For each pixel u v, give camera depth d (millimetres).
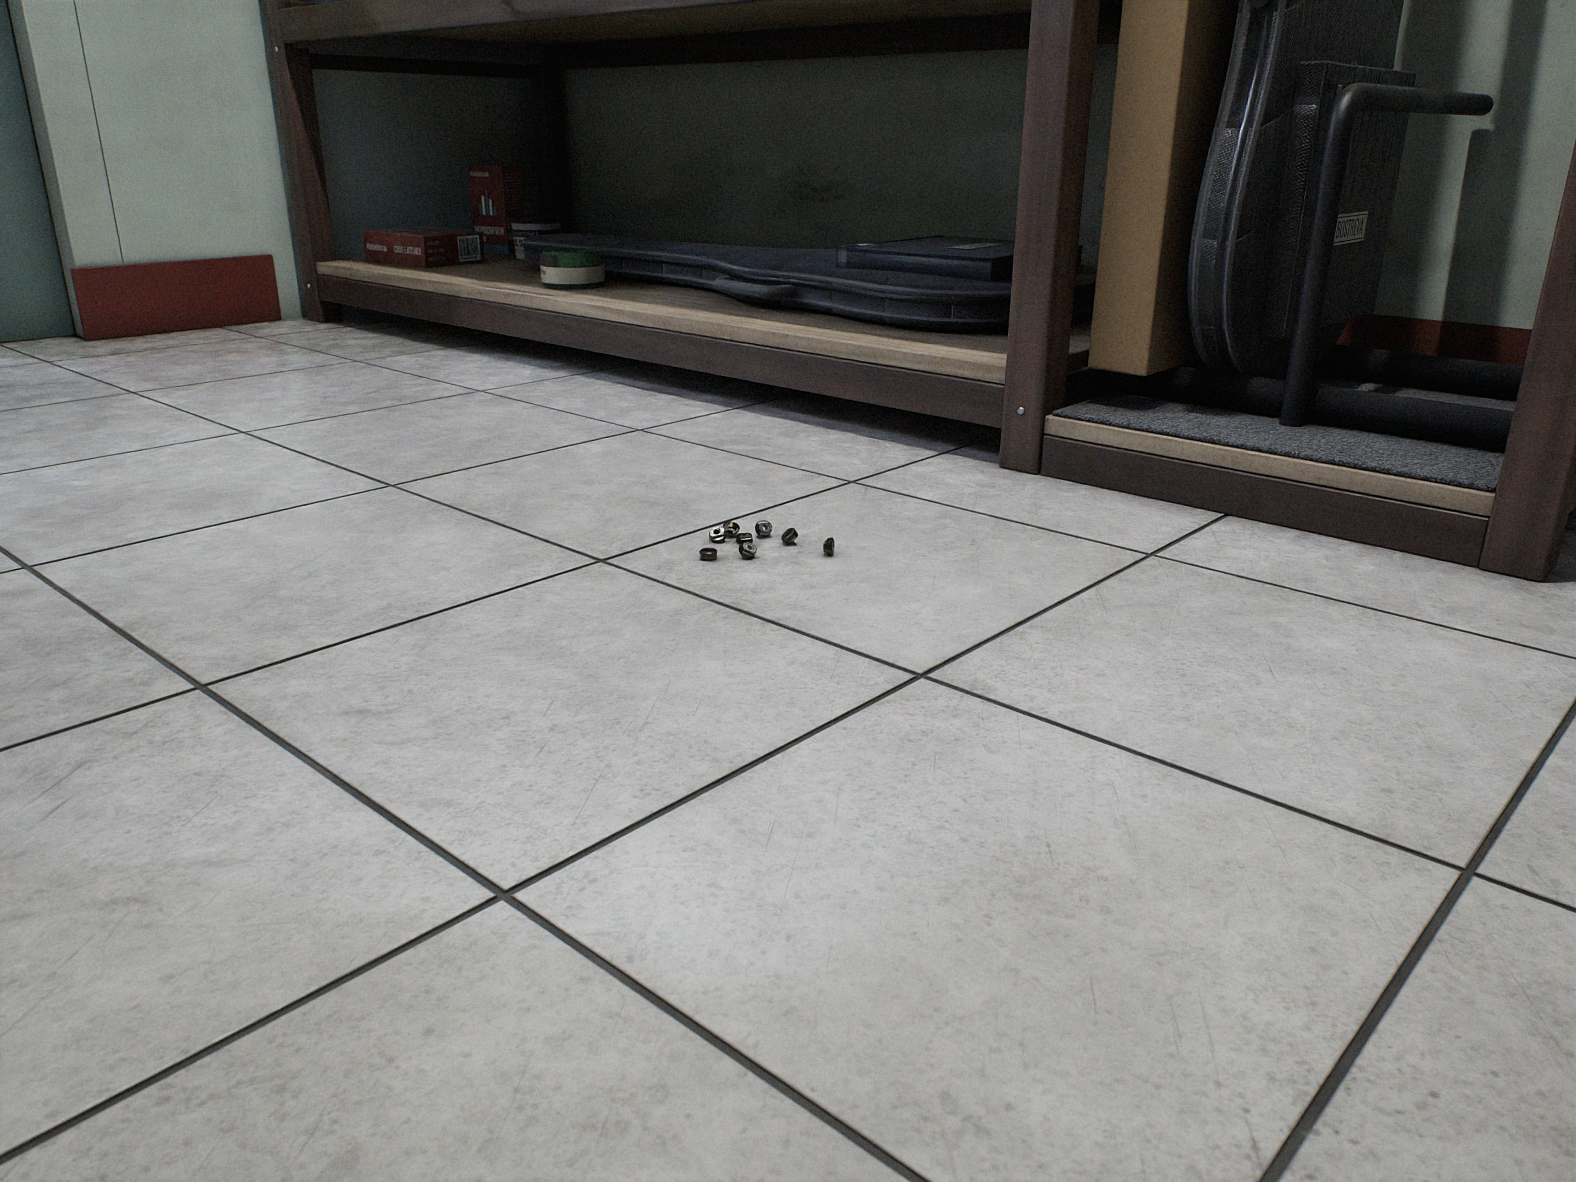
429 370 1639
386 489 1097
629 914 505
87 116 1777
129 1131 394
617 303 1546
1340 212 1116
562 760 627
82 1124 397
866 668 737
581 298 1590
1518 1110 406
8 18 1732
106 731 655
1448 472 934
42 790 597
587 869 535
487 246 2172
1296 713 683
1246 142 1021
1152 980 467
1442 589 871
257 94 1947
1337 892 522
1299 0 1000
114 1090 411
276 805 584
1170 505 1063
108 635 779
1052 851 551
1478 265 1334
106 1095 409
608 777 611
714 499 1073
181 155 1886
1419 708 690
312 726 662
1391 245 1388
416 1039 435
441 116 2194
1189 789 603
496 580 877
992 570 903
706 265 1630
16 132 1774
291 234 2044
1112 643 775
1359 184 1135
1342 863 543
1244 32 1018
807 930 495
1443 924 501
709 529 993
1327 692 709
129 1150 387
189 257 1932
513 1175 378
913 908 510
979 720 673
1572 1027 444
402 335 1917
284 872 532
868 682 719
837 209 1915
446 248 1947
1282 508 1003
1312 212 1019
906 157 1802
